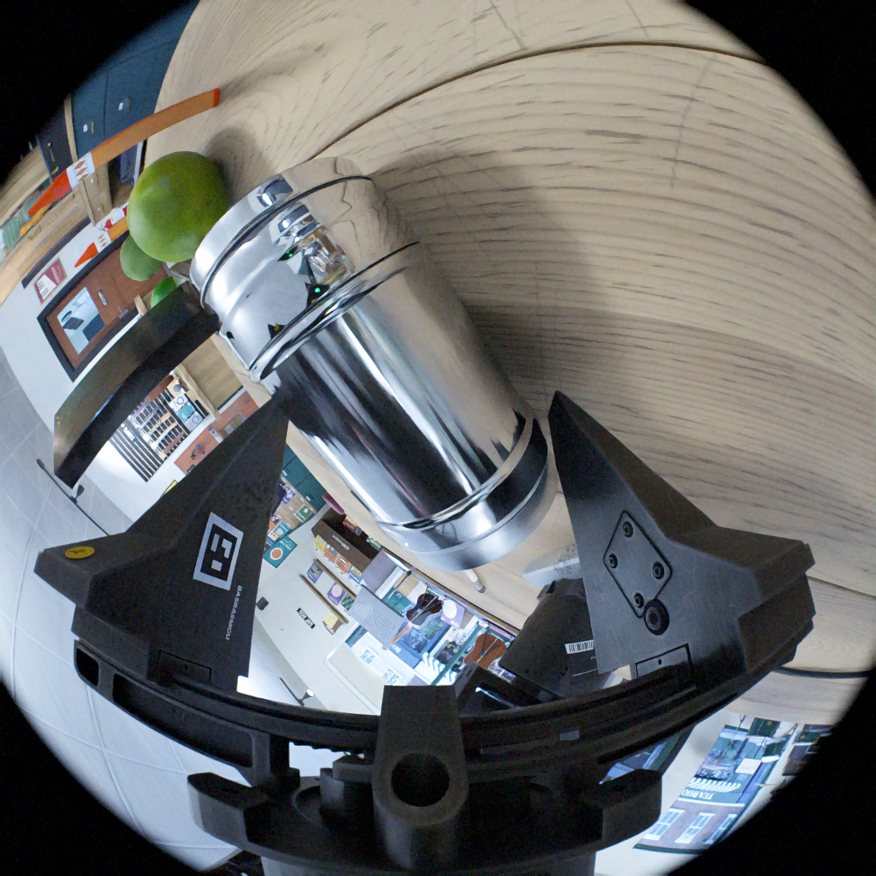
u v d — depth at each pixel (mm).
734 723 1529
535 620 157
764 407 54
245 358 70
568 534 161
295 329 62
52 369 2134
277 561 5618
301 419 77
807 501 52
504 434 84
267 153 91
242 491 74
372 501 89
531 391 109
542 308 84
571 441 87
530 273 78
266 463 86
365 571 4533
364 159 76
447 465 78
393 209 69
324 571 5272
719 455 73
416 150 67
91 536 2108
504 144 54
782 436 53
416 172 72
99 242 123
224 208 119
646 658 52
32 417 1839
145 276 255
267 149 89
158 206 88
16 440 1327
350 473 84
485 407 80
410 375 70
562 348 89
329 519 5626
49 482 1756
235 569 70
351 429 74
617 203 51
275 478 91
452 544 87
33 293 1537
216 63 51
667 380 72
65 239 1676
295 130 76
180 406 3775
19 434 1421
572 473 88
